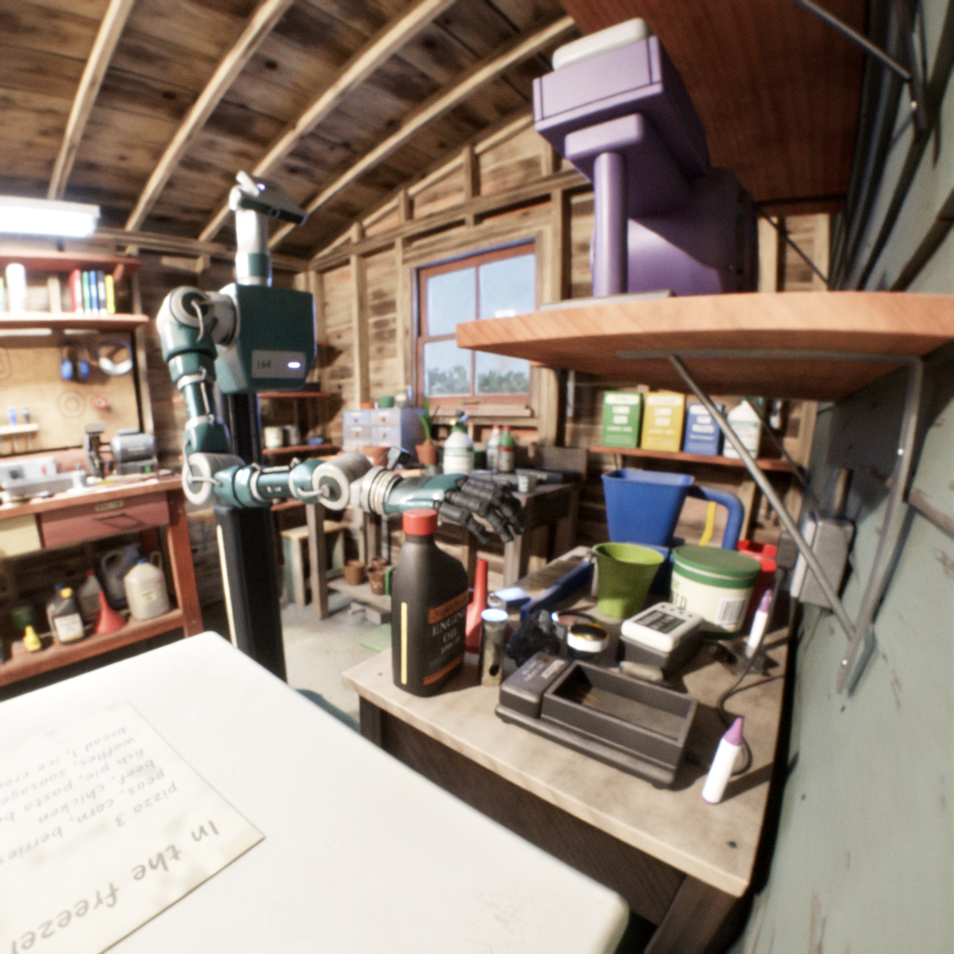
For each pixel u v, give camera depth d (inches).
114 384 83.34
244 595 47.45
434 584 20.31
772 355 10.04
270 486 28.45
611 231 10.92
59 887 9.74
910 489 8.46
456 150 74.29
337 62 51.37
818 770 11.44
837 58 10.94
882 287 13.16
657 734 15.26
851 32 5.94
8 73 39.10
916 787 4.76
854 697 10.02
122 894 9.79
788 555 17.11
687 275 13.69
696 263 13.29
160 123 56.61
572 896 9.71
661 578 31.97
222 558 47.05
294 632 97.46
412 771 14.34
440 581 20.53
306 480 25.88
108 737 15.61
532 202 67.95
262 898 10.03
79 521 65.93
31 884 9.69
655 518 31.65
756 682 21.09
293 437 107.74
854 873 5.91
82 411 80.37
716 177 12.34
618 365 16.86
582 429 74.56
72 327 74.59
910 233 8.99
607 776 16.29
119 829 11.73
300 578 108.10
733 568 24.02
